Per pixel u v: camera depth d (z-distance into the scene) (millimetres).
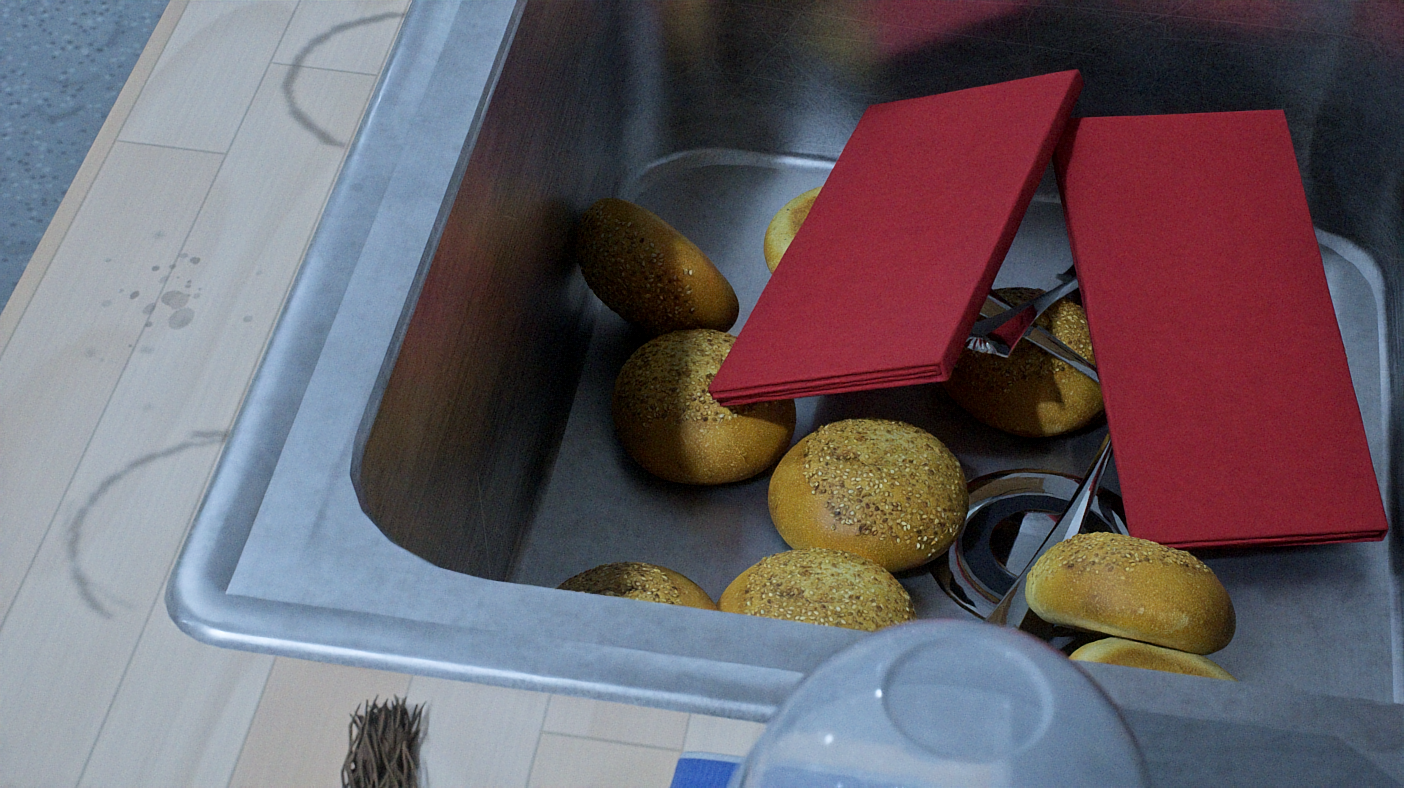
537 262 1074
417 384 896
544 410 1112
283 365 854
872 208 1142
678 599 1003
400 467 882
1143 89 1218
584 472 1109
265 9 1004
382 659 767
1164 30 1200
